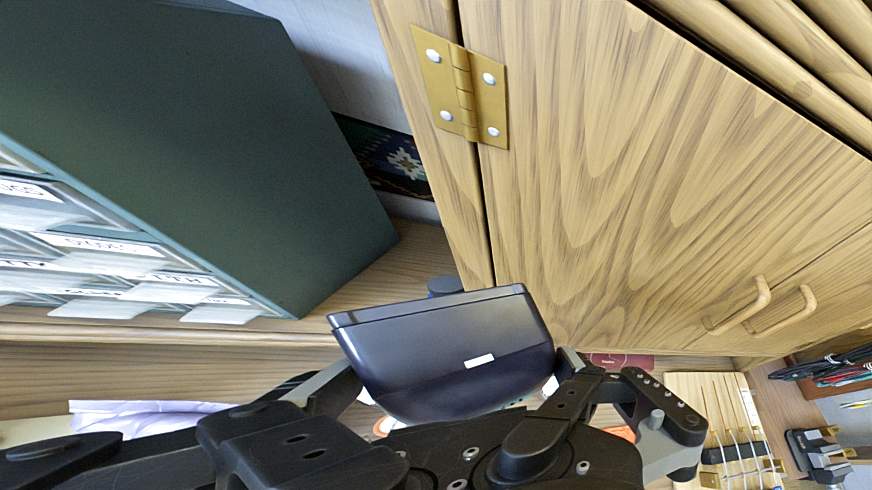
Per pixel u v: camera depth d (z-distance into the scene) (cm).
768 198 15.9
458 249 16.6
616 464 6.3
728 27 8.8
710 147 12.6
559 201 14.2
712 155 13.0
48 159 11.6
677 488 39.6
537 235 16.2
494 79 9.3
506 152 11.6
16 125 10.8
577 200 14.3
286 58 18.7
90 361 27.6
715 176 14.1
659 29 8.7
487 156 11.7
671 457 7.6
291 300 23.6
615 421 44.8
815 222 18.4
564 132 11.2
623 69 9.6
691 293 25.4
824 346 74.2
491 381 10.8
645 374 12.0
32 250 15.7
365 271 30.9
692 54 9.4
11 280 16.9
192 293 20.0
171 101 14.4
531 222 15.3
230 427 5.7
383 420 32.0
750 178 14.4
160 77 13.8
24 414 24.0
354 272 29.6
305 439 5.2
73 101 11.8
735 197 15.5
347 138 30.9
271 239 20.8
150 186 14.4
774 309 31.6
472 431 6.7
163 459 5.3
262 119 18.3
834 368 55.3
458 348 10.0
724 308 29.5
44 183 14.6
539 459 5.6
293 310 24.0
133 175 13.8
